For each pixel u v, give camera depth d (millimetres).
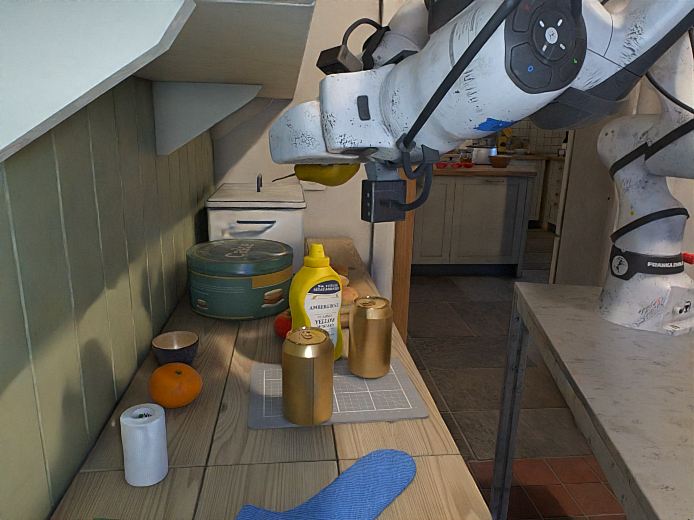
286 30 334
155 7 240
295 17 290
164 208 981
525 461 2044
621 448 608
